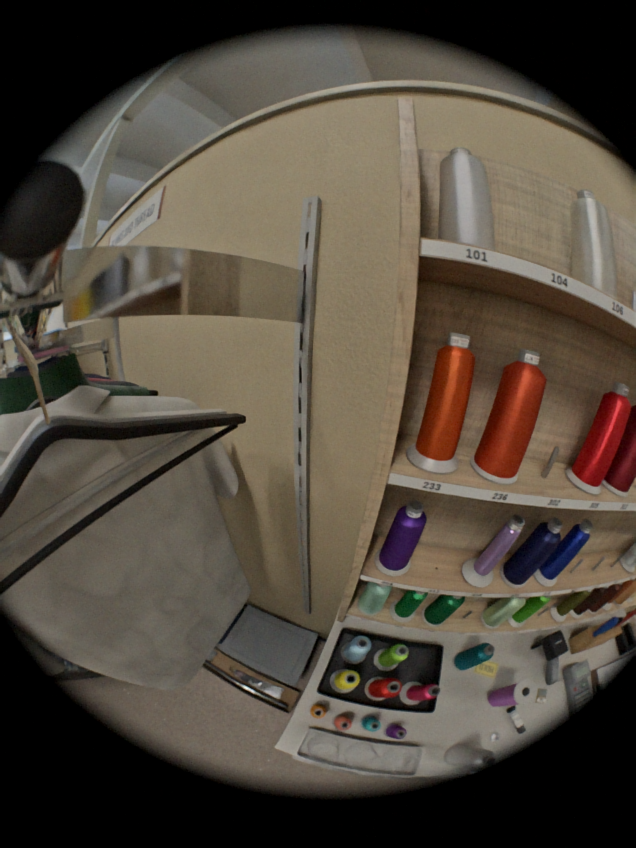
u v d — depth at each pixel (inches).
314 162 8.46
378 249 9.82
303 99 5.55
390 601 16.76
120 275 2.96
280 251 11.43
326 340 12.56
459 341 7.51
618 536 7.49
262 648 26.77
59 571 3.62
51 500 4.09
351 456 14.64
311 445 15.41
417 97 4.16
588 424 7.75
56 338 12.36
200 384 17.34
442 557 13.16
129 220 14.28
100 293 2.67
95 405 6.52
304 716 7.60
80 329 15.26
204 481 14.73
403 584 11.52
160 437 10.34
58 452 4.64
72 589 3.92
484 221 5.04
